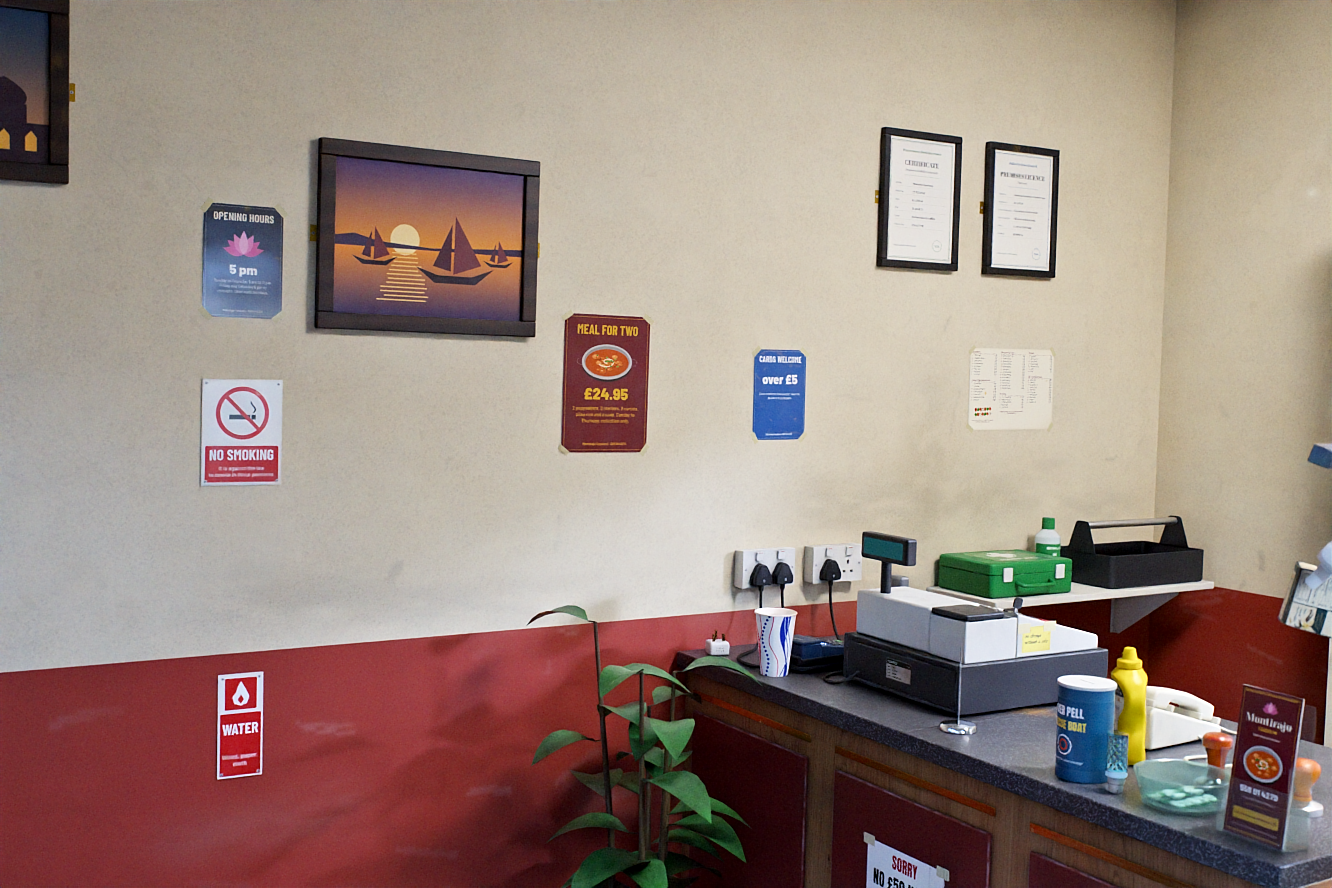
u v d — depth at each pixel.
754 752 2.989
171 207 2.600
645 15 3.083
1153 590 3.671
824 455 3.408
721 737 3.097
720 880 3.105
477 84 2.893
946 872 2.485
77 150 2.512
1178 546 3.872
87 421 2.548
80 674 2.568
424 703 2.917
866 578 3.498
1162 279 3.983
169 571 2.638
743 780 3.025
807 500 3.390
